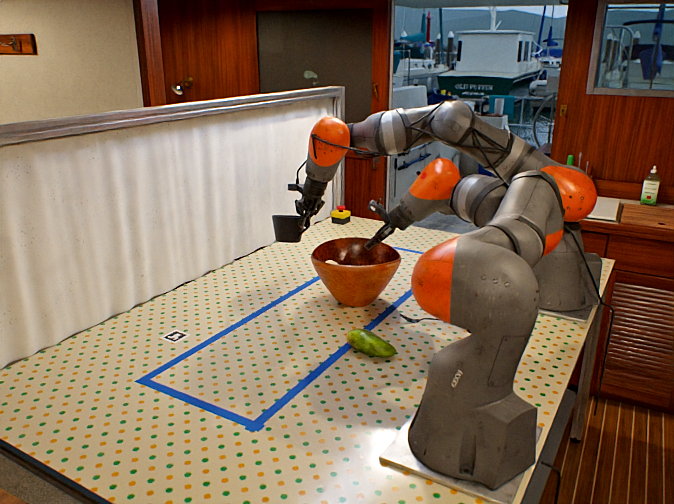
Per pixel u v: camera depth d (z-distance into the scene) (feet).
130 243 6.019
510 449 3.558
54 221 5.189
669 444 8.377
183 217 6.592
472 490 3.586
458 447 3.667
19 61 7.085
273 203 8.075
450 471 3.688
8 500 3.545
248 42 12.659
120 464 3.847
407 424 4.216
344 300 6.076
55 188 5.143
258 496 3.582
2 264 4.846
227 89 13.502
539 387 4.737
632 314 8.700
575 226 6.061
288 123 8.022
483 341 3.485
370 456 3.938
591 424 8.833
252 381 4.813
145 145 5.952
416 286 3.618
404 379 4.850
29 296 5.109
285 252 7.806
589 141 10.243
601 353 9.067
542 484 6.545
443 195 5.619
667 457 8.110
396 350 5.311
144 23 5.993
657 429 8.710
